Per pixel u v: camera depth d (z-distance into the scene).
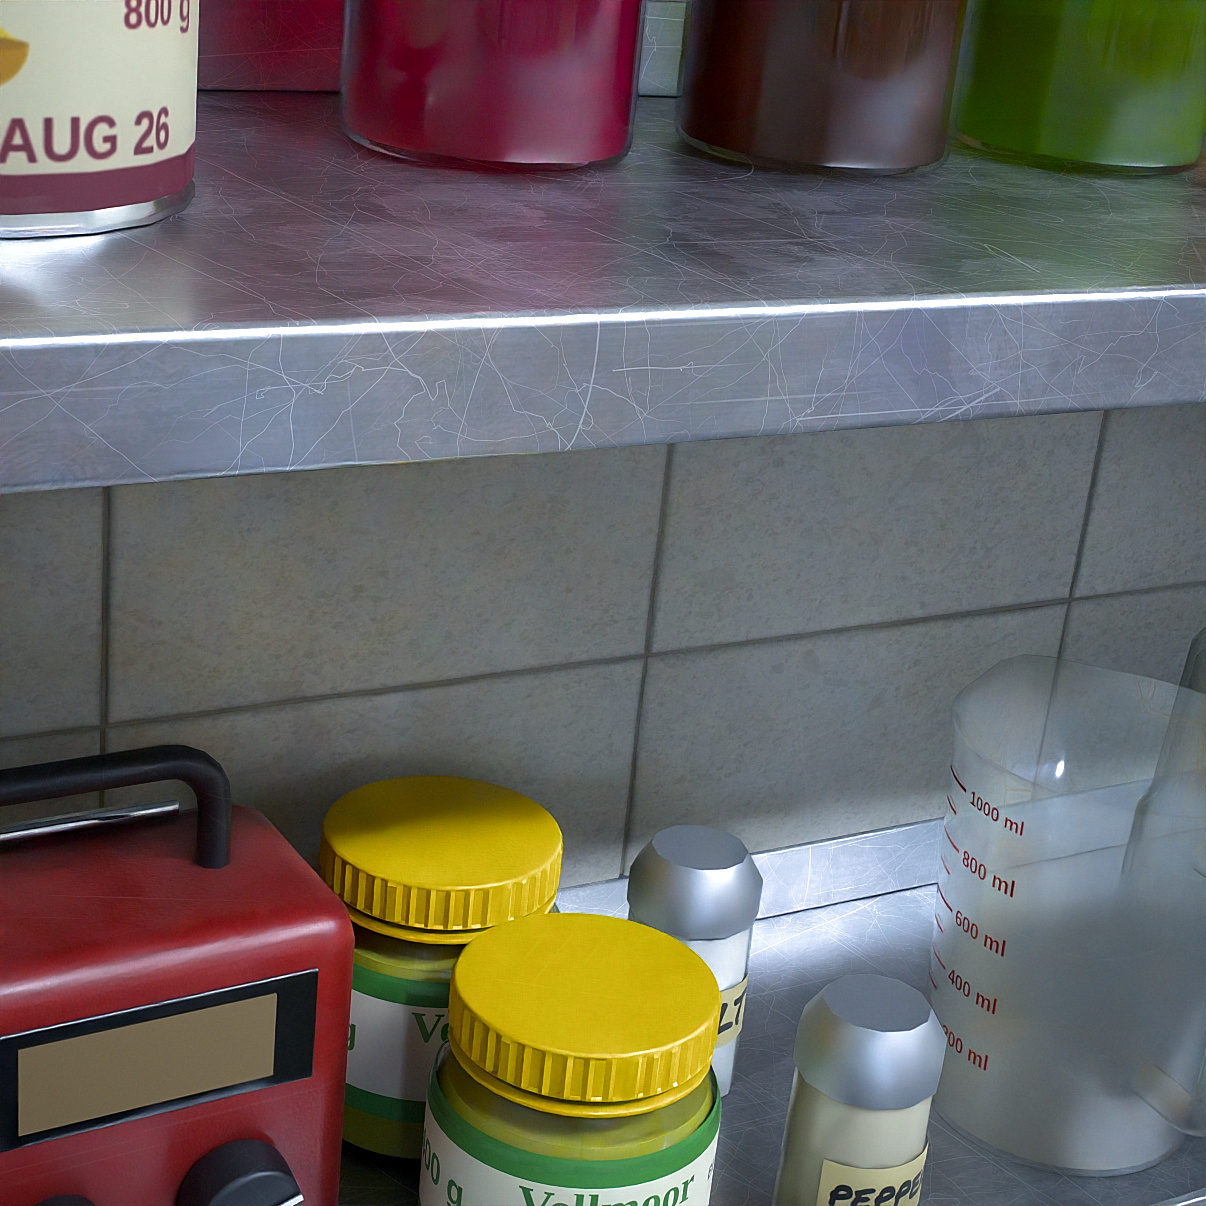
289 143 0.563
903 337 0.470
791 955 0.834
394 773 0.748
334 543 0.703
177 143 0.466
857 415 0.472
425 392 0.418
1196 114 0.787
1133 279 0.508
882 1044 0.622
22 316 0.385
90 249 0.436
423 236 0.476
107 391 0.386
